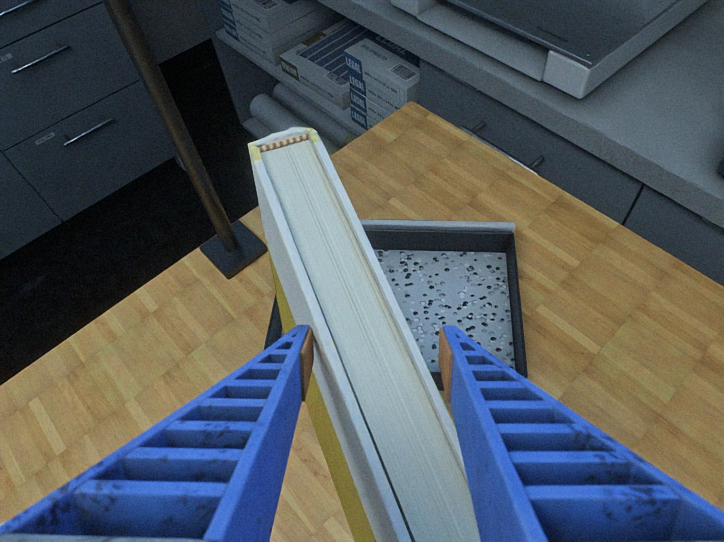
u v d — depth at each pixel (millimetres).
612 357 513
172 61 2337
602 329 531
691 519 78
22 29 1350
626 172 703
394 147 705
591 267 575
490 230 567
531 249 594
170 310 579
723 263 706
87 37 1474
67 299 1712
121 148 1761
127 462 90
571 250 589
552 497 79
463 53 821
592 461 89
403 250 596
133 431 502
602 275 568
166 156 1905
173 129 453
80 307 1690
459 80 892
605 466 89
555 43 704
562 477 90
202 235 1831
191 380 529
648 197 738
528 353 521
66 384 535
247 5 1459
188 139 470
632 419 477
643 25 718
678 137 683
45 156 1597
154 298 590
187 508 81
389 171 680
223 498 79
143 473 91
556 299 555
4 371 1572
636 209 768
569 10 749
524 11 754
